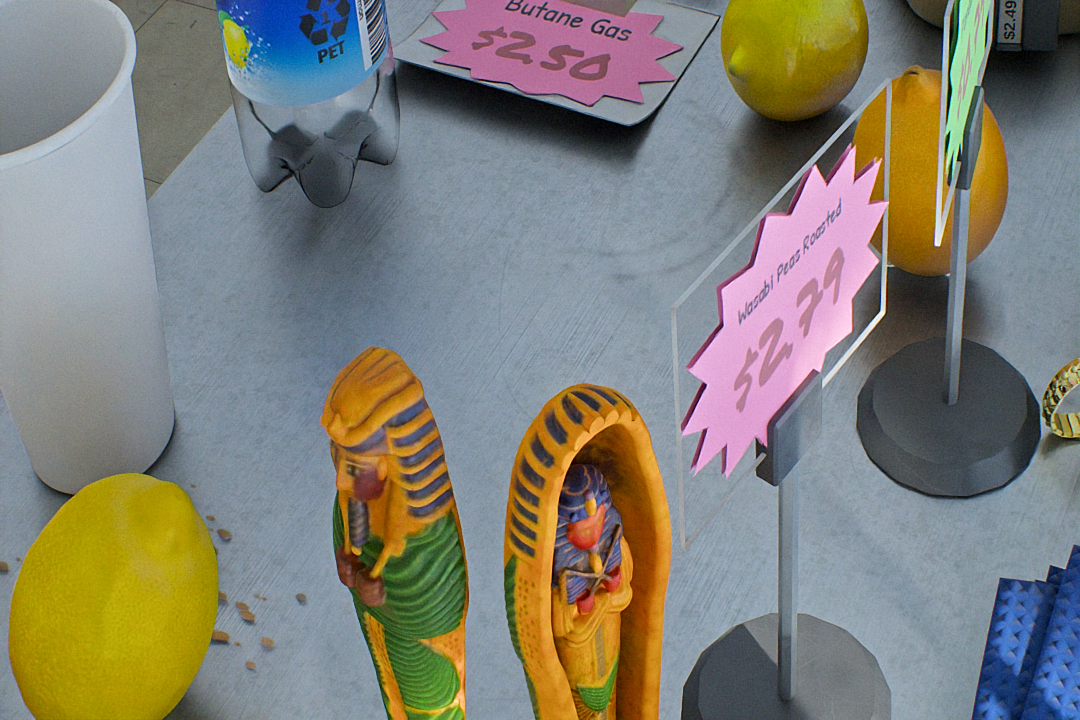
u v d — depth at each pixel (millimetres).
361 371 489
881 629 611
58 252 617
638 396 696
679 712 598
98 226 623
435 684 531
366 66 760
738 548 642
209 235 785
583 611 501
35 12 654
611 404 473
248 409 712
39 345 639
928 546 633
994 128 685
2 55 659
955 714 585
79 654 562
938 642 605
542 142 803
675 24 852
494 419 695
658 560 514
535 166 793
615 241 755
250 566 659
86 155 605
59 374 649
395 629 516
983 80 803
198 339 742
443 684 532
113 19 638
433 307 740
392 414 484
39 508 688
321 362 725
